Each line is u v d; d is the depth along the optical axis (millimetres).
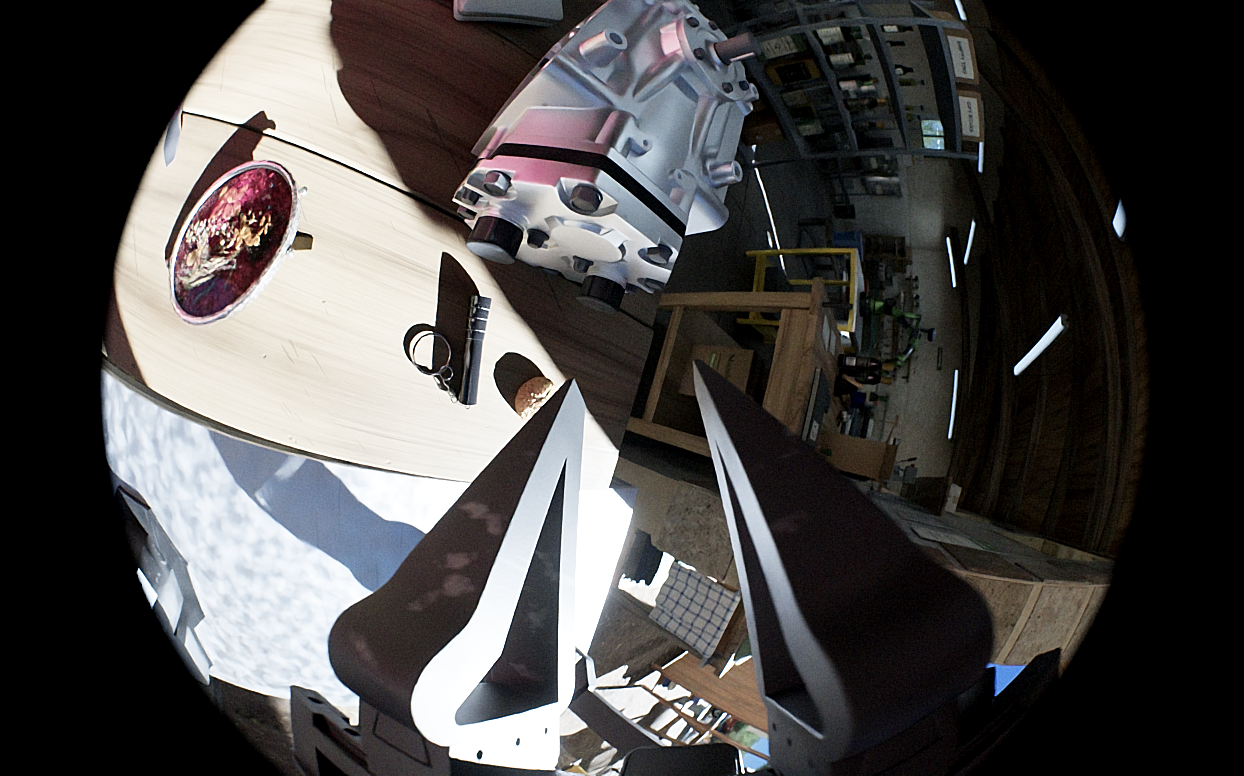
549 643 52
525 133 119
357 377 162
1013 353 2168
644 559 1298
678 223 153
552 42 194
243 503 146
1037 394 1255
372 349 167
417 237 175
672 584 996
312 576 201
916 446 4545
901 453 4736
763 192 2336
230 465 138
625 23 111
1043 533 616
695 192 161
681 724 4151
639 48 116
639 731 216
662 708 2908
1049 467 872
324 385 145
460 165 182
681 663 2330
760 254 2049
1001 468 1675
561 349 275
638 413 1569
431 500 320
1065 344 839
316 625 188
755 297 1115
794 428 873
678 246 157
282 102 61
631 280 210
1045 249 1066
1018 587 183
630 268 188
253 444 163
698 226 203
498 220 143
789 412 947
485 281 218
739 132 202
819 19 1700
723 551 695
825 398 1044
